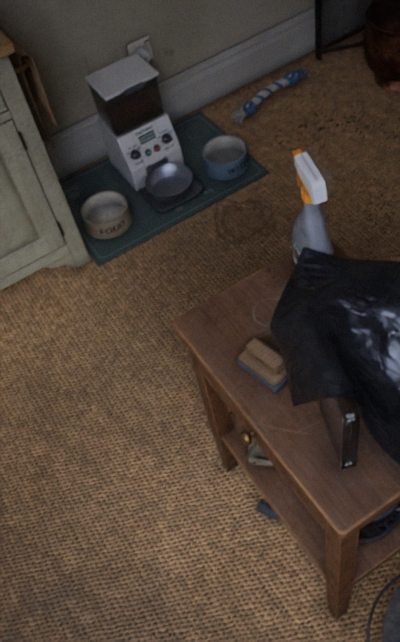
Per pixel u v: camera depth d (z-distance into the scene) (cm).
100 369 203.7
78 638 160.2
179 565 167.1
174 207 238.0
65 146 248.6
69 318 216.6
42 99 193.3
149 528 173.4
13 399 201.5
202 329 130.9
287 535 168.0
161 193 242.4
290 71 267.5
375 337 109.4
